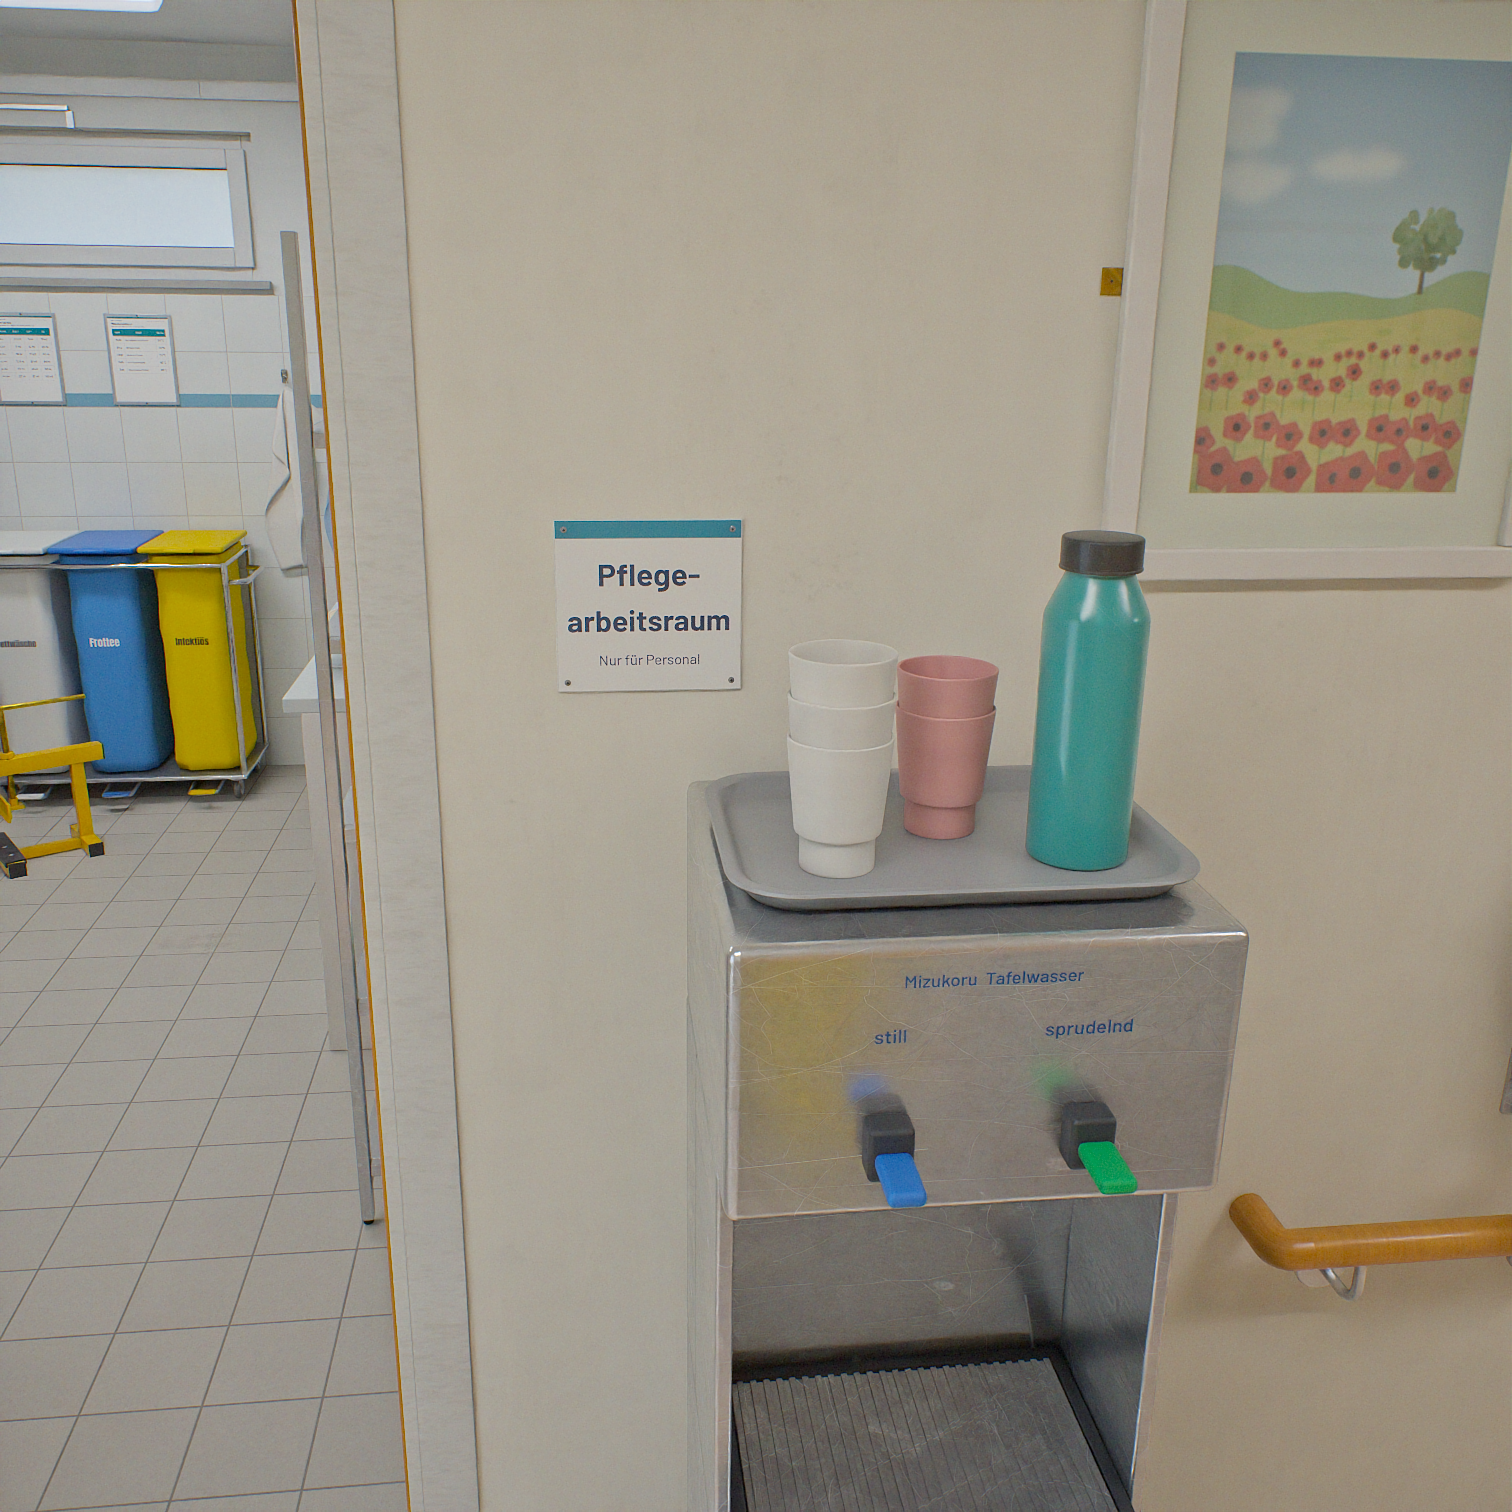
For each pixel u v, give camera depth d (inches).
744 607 48.21
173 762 210.78
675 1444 58.58
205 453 208.44
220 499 210.65
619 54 42.60
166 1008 147.14
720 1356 42.61
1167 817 52.54
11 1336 100.63
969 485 47.86
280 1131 125.76
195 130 195.84
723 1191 38.52
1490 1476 64.66
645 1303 56.30
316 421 208.23
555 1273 55.37
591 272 44.37
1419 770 53.21
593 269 44.35
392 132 42.36
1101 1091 38.57
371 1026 60.25
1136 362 46.57
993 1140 38.64
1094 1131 37.76
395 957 50.39
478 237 43.67
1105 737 39.57
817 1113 37.71
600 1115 53.49
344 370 44.23
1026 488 48.13
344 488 45.46
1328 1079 56.96
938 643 49.43
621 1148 54.03
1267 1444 62.46
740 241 44.62
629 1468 58.67
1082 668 39.09
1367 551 49.55
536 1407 57.19
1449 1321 61.57
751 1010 36.55
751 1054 36.94
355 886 134.49
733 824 44.18
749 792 46.66
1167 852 41.26
